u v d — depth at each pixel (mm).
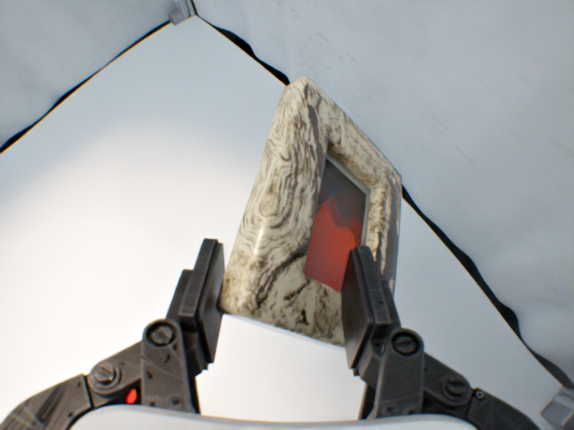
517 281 342
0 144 582
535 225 270
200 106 556
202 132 536
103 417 52
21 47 485
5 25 452
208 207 491
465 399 71
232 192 496
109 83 606
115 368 74
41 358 425
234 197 493
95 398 68
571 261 242
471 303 414
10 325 446
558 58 159
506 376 371
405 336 88
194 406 84
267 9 433
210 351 99
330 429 56
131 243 481
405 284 433
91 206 509
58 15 476
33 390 408
